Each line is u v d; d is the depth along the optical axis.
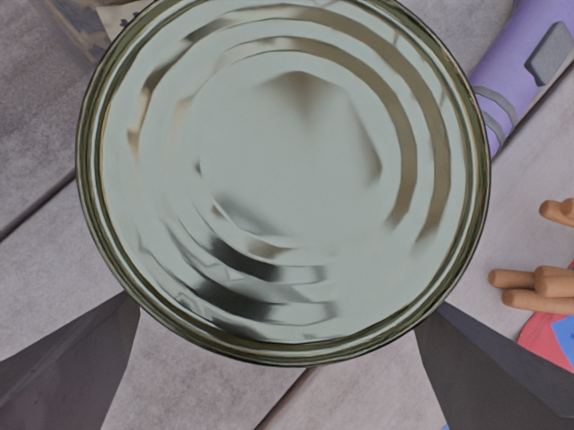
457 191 0.110
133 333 0.119
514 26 0.222
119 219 0.097
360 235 0.105
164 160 0.102
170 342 0.202
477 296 0.227
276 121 0.108
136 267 0.096
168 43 0.106
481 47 0.254
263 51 0.110
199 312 0.096
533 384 0.078
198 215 0.100
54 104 0.213
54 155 0.208
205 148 0.104
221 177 0.103
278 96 0.109
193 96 0.105
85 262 0.202
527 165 0.245
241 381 0.203
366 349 0.097
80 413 0.094
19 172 0.205
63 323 0.196
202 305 0.097
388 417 0.210
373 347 0.097
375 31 0.115
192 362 0.201
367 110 0.112
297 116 0.109
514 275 0.222
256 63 0.109
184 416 0.197
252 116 0.107
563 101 0.255
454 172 0.111
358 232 0.106
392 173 0.109
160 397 0.197
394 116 0.112
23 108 0.210
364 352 0.097
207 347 0.092
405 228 0.107
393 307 0.102
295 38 0.112
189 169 0.102
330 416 0.206
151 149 0.101
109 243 0.097
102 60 0.099
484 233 0.234
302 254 0.103
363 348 0.098
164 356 0.200
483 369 0.089
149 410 0.195
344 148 0.109
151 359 0.199
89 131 0.100
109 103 0.101
